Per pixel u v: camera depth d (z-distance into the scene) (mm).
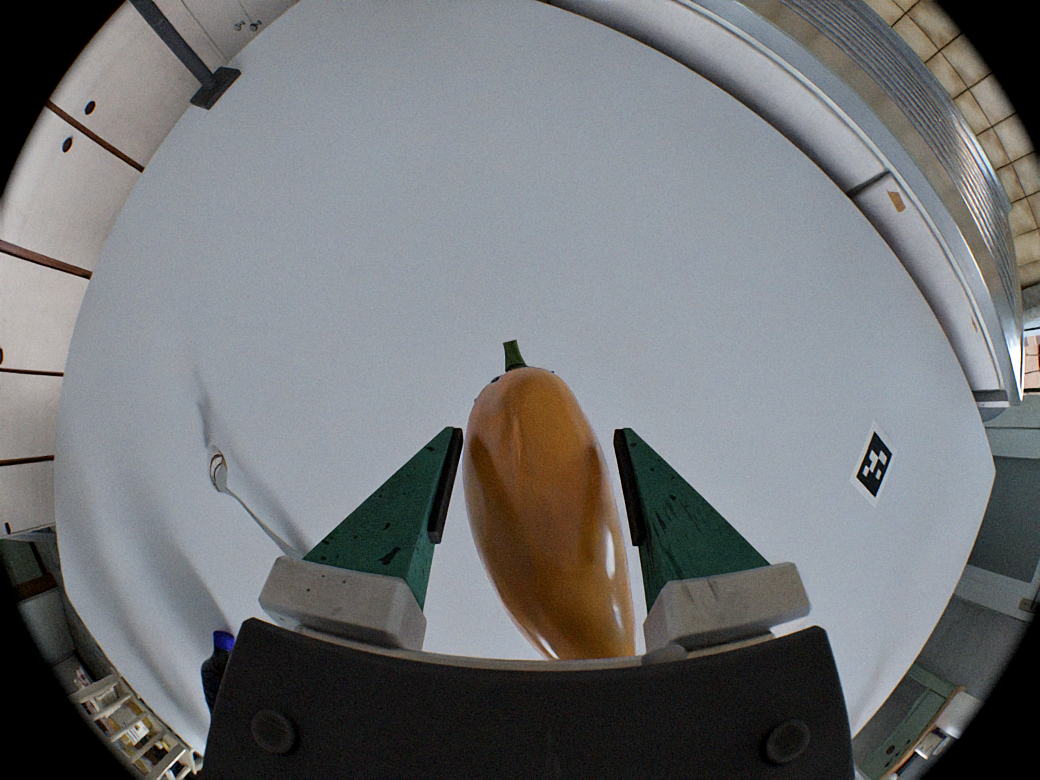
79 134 317
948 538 284
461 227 266
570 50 276
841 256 281
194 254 255
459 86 270
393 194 265
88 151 421
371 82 267
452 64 271
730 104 282
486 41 273
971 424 291
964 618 457
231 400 254
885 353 281
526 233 268
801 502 271
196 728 225
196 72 206
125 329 248
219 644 219
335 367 259
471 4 275
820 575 270
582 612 74
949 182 216
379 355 260
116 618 227
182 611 240
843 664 270
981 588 419
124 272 249
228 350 255
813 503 272
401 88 268
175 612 239
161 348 250
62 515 225
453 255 265
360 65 267
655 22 293
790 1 220
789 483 271
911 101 222
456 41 272
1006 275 225
